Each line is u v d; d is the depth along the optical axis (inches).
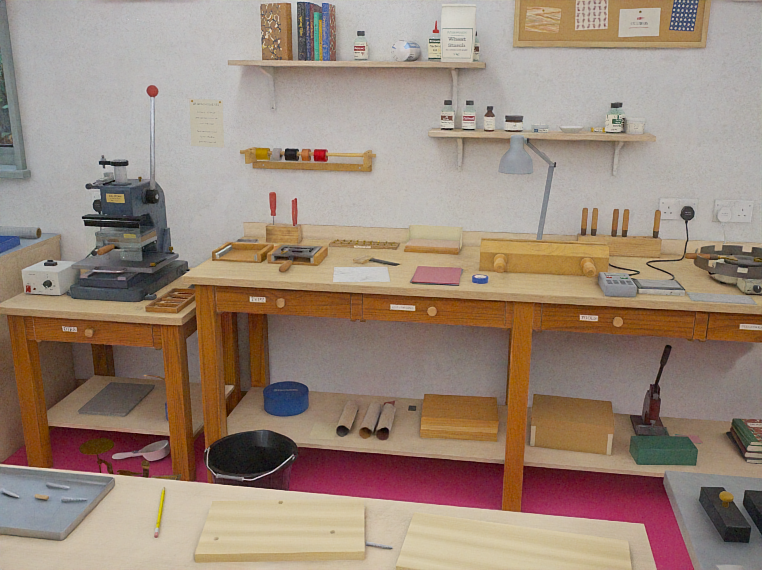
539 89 118.11
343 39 120.52
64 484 62.32
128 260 120.62
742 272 99.73
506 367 131.79
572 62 116.28
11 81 129.68
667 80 114.93
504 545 53.96
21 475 63.52
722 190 118.15
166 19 123.92
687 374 127.21
